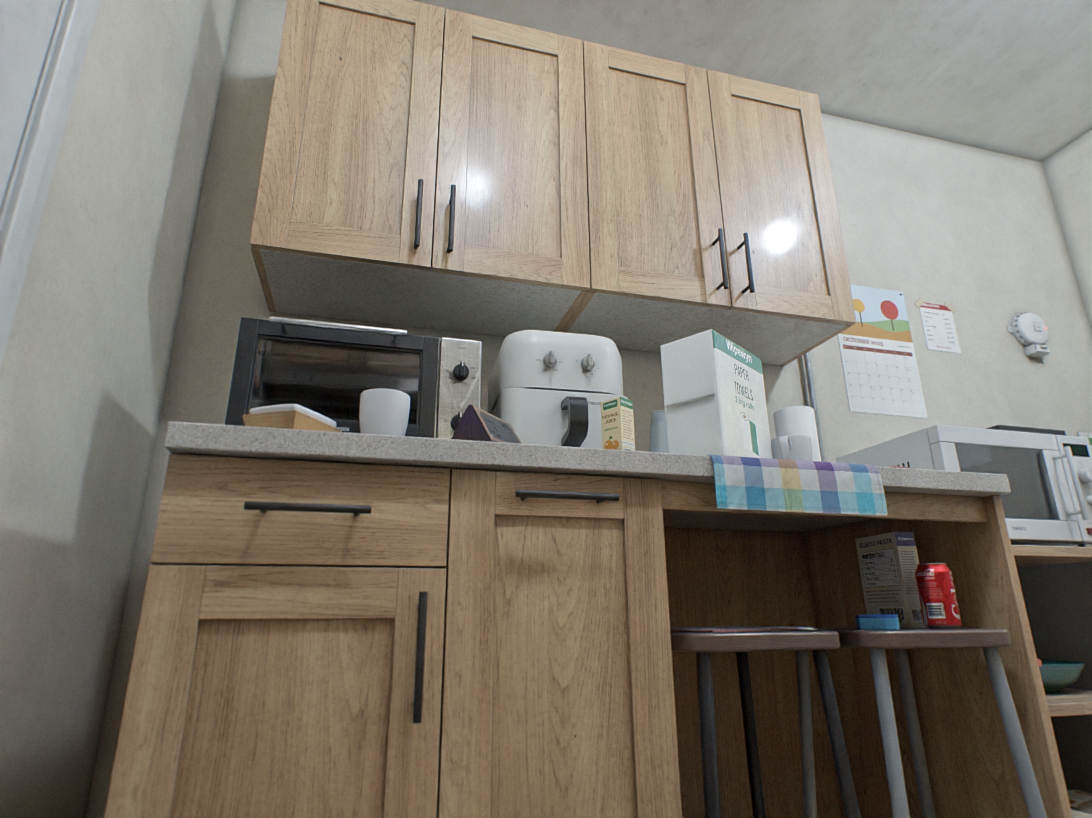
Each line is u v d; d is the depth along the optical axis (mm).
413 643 920
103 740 1282
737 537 1764
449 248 1406
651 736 969
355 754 867
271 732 849
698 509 1125
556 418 1271
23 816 997
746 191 1761
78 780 1192
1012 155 2640
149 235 1334
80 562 1129
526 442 1242
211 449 903
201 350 1557
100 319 1133
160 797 791
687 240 1655
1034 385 2278
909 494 1256
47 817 1079
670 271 1611
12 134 833
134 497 1365
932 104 2373
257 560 898
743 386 1328
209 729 832
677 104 1790
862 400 2050
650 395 1851
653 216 1649
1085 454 1652
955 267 2352
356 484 965
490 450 1010
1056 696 1524
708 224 1679
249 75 1816
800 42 2113
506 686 943
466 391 1250
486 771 895
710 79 1843
